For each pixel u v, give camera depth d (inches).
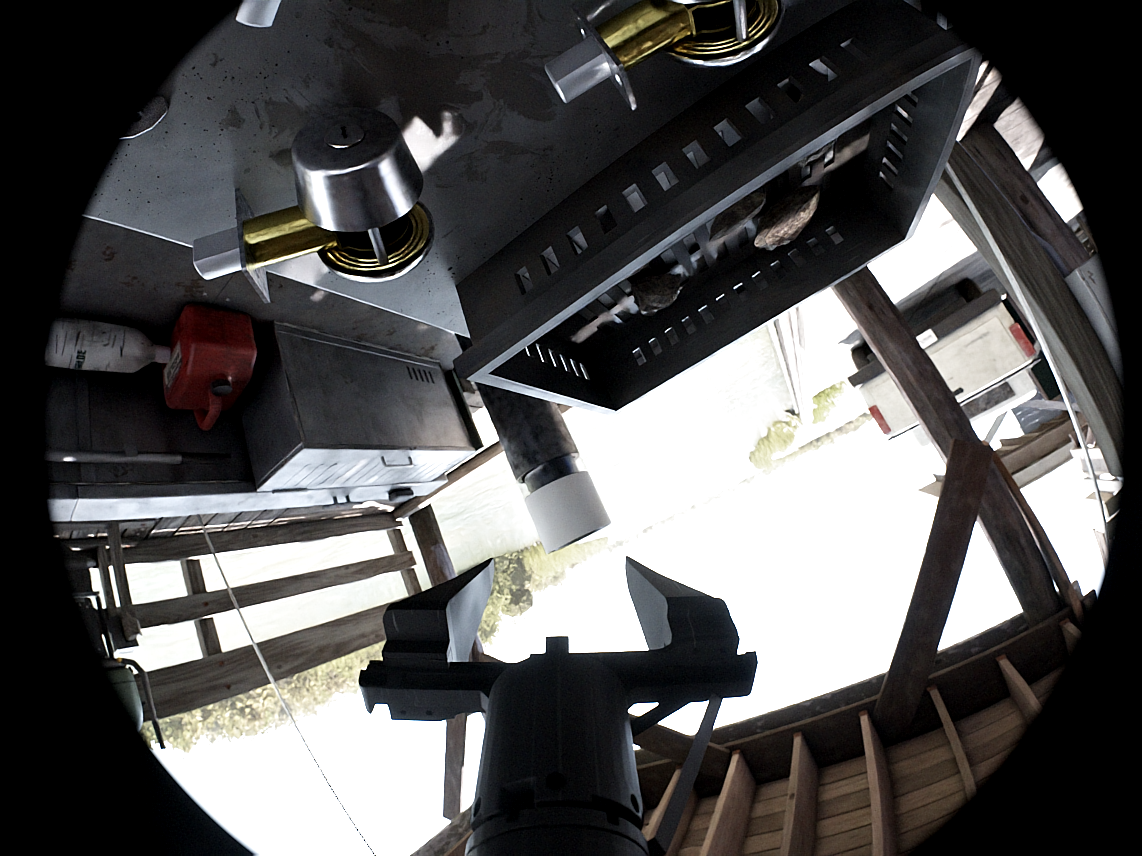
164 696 76.20
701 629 7.71
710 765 103.99
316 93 7.47
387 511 150.01
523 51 8.47
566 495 57.77
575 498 57.85
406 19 7.03
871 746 78.69
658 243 11.00
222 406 51.17
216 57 5.99
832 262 19.30
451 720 138.32
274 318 54.11
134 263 38.10
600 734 5.87
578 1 7.94
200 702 81.64
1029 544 82.52
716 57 7.81
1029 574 81.72
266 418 53.39
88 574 69.64
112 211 7.13
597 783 5.17
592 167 12.17
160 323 45.87
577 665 6.86
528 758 5.41
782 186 16.80
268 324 54.49
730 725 113.51
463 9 7.28
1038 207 76.10
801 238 19.78
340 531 132.36
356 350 64.51
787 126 9.81
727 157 10.85
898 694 88.33
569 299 11.75
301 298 53.42
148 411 47.22
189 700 80.02
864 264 18.91
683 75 10.51
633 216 11.76
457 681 7.76
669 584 8.86
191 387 45.77
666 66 10.09
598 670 6.95
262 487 52.98
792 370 255.59
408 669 7.76
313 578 118.08
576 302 11.84
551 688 6.40
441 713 7.86
